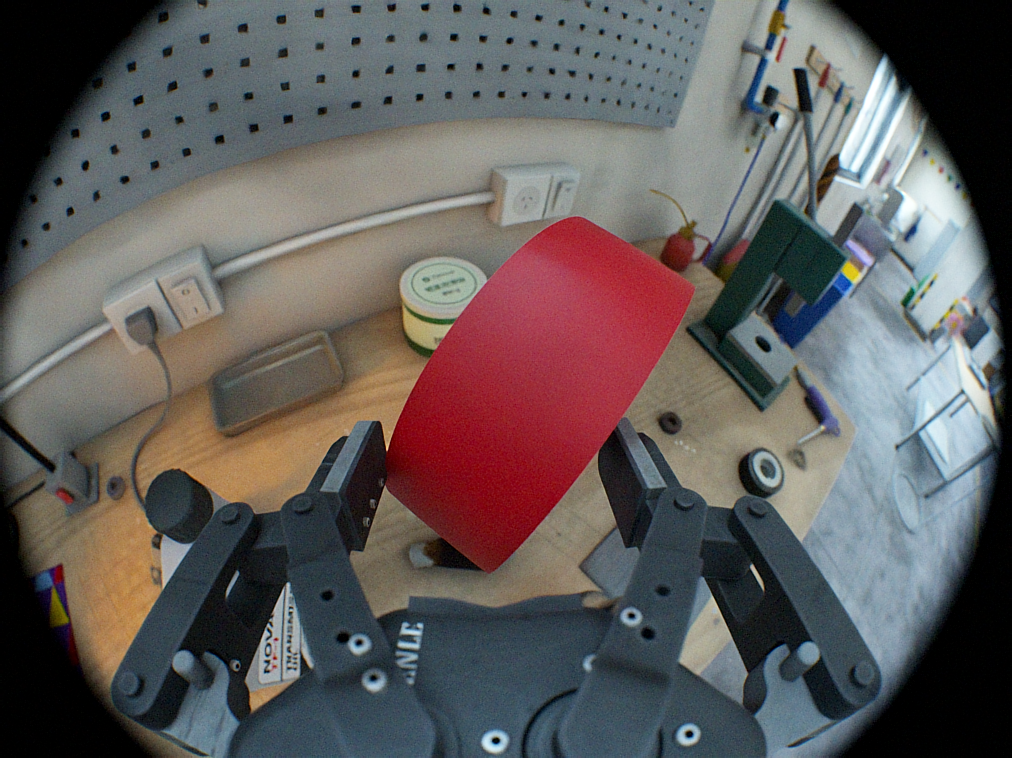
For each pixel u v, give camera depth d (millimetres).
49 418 309
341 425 488
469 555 127
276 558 74
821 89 623
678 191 808
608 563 417
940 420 1674
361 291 566
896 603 1057
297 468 442
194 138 249
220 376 475
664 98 526
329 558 60
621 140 593
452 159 473
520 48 359
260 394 492
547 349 97
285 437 465
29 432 284
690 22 396
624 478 100
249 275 429
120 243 275
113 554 307
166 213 297
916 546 1261
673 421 553
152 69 165
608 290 103
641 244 868
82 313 283
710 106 614
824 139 1016
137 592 292
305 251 457
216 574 58
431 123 413
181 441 430
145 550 328
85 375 331
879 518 1383
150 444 415
